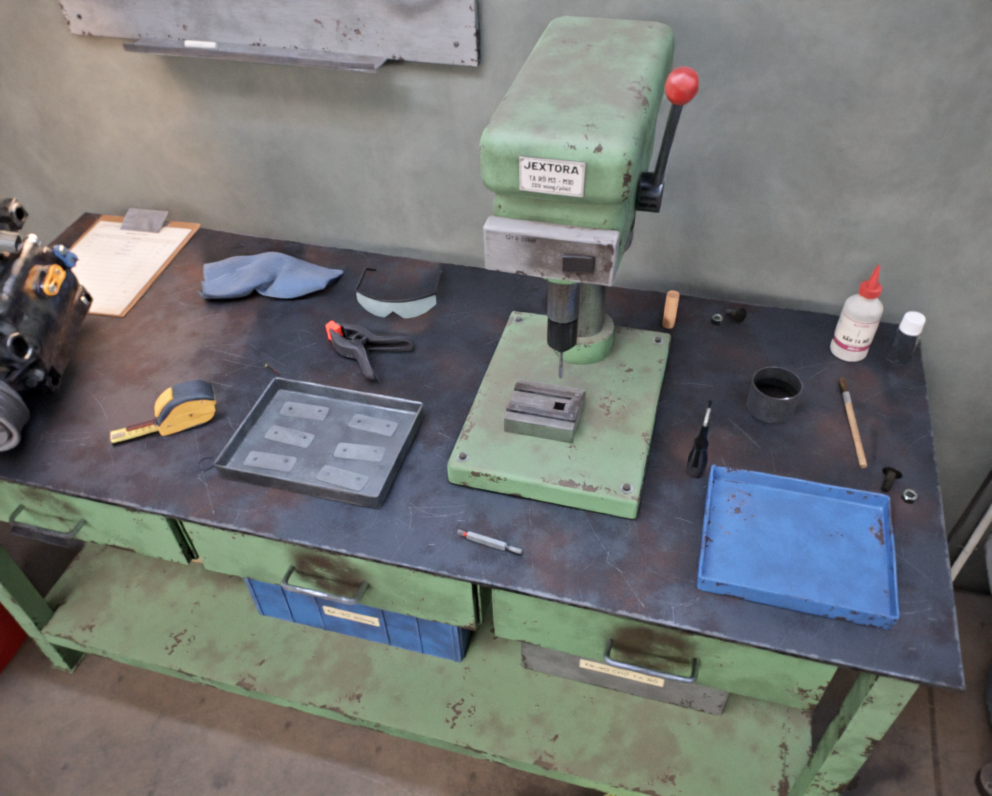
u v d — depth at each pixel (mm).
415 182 1593
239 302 1552
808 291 1529
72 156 1784
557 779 1562
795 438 1263
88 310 1467
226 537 1254
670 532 1142
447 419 1313
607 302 1522
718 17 1245
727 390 1343
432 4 1329
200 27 1468
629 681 1597
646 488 1199
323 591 1292
